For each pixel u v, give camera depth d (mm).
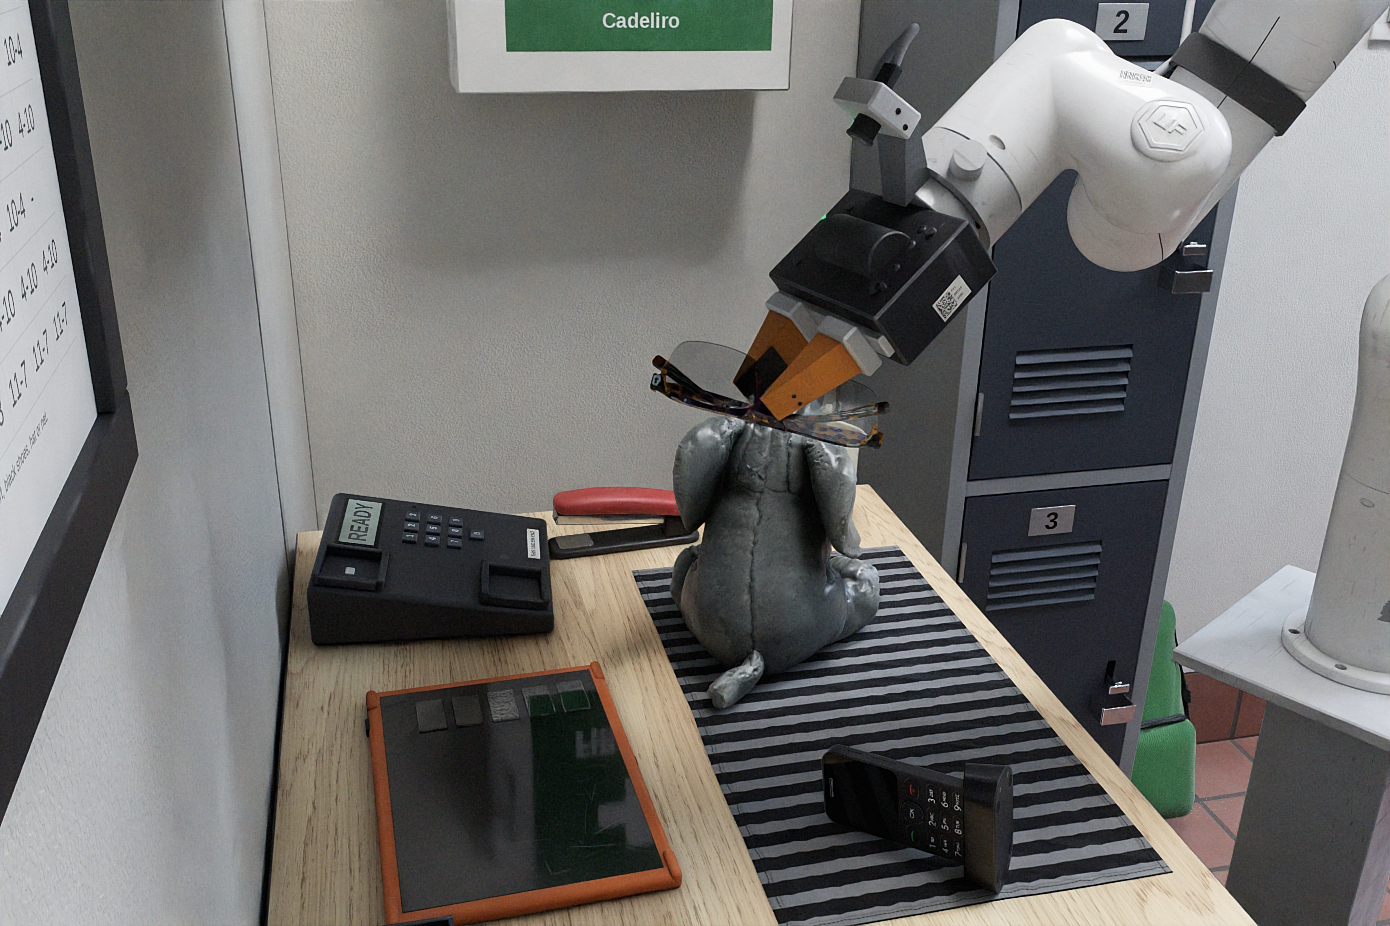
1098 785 940
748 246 1711
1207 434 2007
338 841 868
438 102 1548
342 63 1506
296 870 842
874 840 879
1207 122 719
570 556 1245
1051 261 1395
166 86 694
